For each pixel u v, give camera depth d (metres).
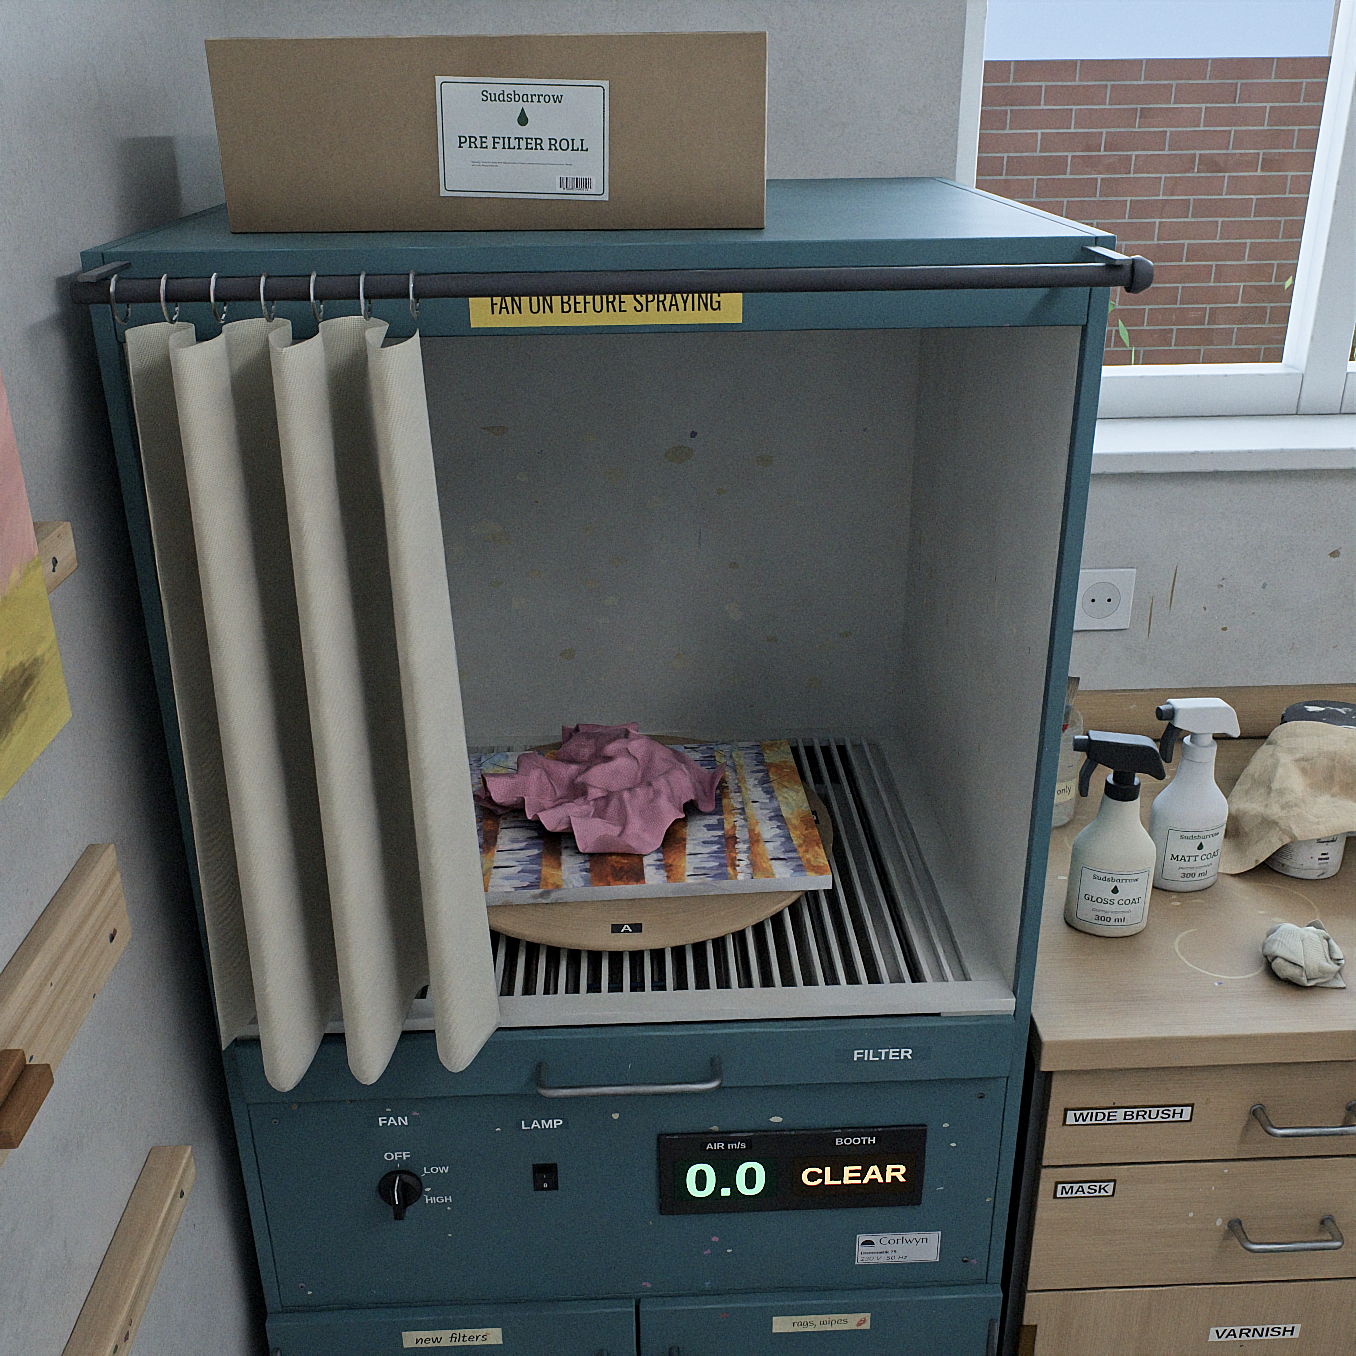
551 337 1.597
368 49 1.030
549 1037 1.262
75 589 1.042
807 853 1.430
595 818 1.440
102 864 1.029
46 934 0.941
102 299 0.937
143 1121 1.154
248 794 1.025
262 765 1.035
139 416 0.982
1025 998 1.282
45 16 1.014
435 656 1.021
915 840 1.558
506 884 1.382
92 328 1.088
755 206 1.066
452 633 1.054
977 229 1.057
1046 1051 1.295
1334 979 1.371
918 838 1.550
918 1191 1.361
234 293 0.938
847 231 1.054
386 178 1.066
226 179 1.070
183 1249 1.245
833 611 1.747
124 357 1.029
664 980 1.400
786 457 1.665
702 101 1.037
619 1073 1.280
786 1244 1.392
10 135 0.951
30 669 0.840
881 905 1.428
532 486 1.667
